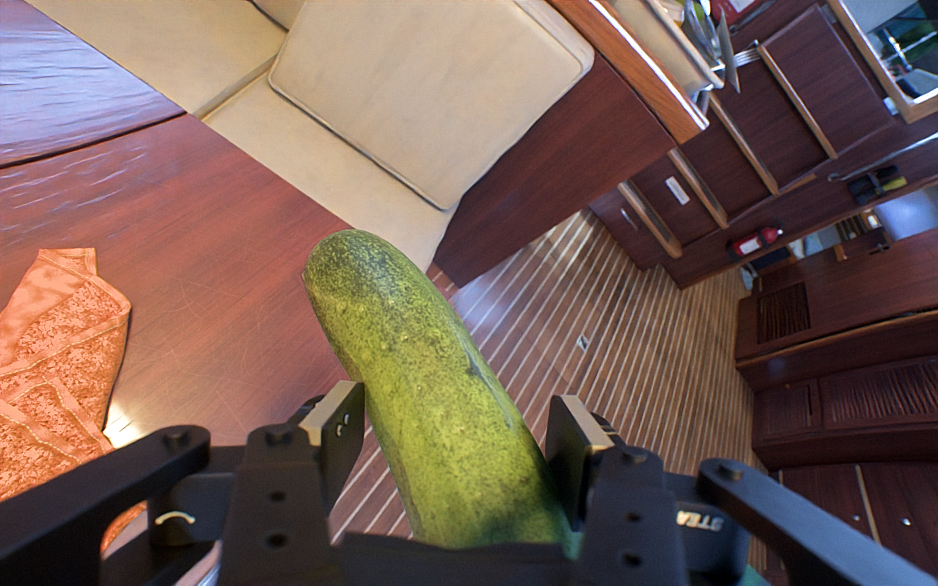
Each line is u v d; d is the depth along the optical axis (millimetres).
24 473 232
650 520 52
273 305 399
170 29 745
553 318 1745
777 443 2249
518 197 1176
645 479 72
